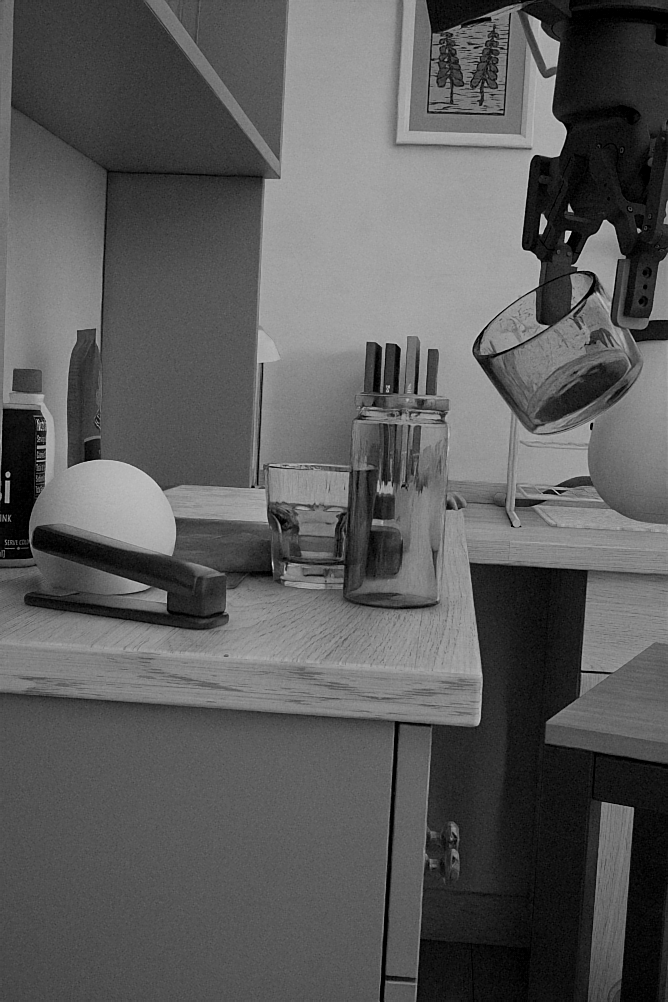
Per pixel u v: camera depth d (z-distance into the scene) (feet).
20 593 2.717
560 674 6.498
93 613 2.503
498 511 6.932
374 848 2.229
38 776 2.275
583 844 2.768
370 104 7.341
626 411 3.152
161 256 5.244
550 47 7.223
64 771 2.269
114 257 5.263
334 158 7.386
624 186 2.329
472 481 7.406
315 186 7.409
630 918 3.779
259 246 5.205
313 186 7.410
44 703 2.262
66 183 4.726
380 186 7.375
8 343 4.208
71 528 2.600
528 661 7.529
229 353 5.253
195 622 2.403
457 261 7.371
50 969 2.303
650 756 2.692
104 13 3.011
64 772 2.270
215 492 4.754
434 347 7.425
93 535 2.575
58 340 4.740
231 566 3.088
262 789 2.239
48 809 2.278
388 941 2.246
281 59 5.133
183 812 2.256
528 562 5.510
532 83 7.182
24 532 3.069
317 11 7.325
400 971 2.248
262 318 7.502
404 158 7.350
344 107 7.356
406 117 7.270
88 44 3.294
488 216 7.334
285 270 7.466
